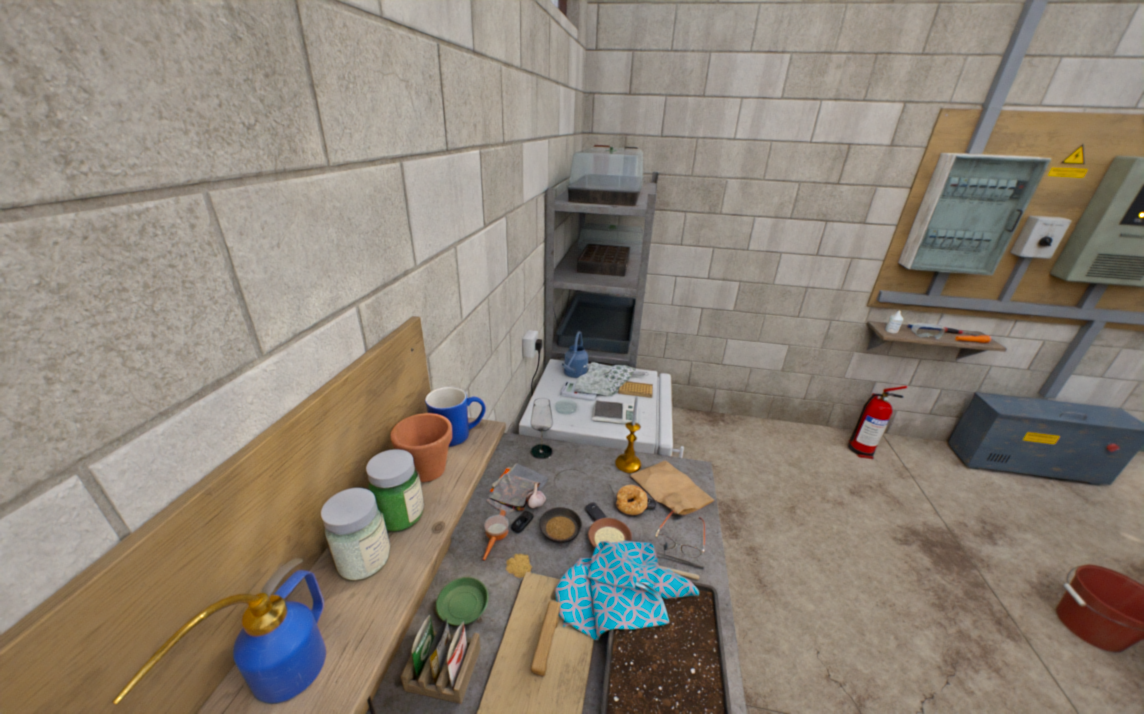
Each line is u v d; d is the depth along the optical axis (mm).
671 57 2371
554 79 1821
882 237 2588
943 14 2104
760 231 2692
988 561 2249
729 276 2848
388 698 887
